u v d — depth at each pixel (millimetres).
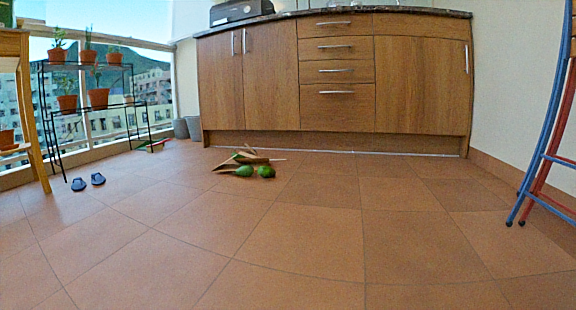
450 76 899
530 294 167
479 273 263
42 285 216
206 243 468
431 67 928
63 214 498
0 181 562
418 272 321
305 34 1118
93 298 240
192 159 1245
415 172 859
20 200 520
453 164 907
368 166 994
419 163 976
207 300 299
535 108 430
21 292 179
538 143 298
